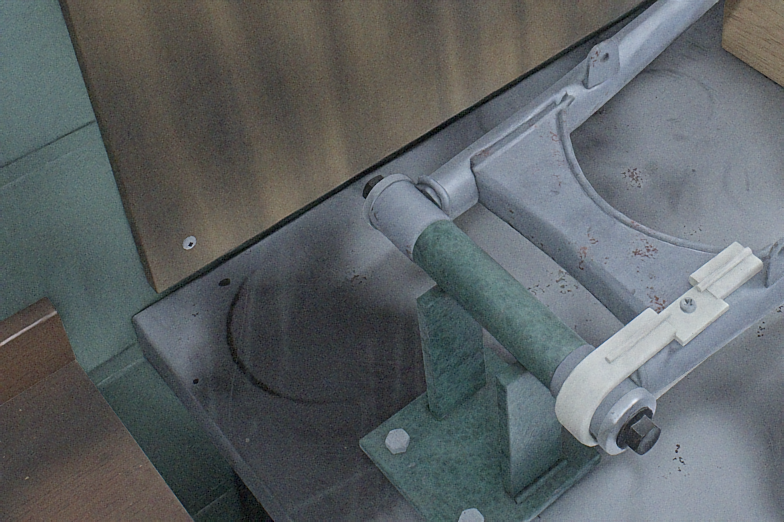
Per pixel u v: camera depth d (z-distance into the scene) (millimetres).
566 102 850
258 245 944
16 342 813
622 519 773
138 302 900
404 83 959
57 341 836
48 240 821
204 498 1052
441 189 789
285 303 902
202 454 1022
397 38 931
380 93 946
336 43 891
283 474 800
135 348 920
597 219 771
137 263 883
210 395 845
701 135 1026
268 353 870
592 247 754
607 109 1050
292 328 886
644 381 688
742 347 868
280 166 909
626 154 1010
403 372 857
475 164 807
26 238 809
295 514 779
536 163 808
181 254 881
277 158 903
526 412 737
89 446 806
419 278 918
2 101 752
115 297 883
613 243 756
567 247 760
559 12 1049
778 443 812
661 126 1034
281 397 843
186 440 1001
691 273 738
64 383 842
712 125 1034
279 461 807
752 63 1082
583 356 693
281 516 792
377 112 953
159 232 858
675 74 1082
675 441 814
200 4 796
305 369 860
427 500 776
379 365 861
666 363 698
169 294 911
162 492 781
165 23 784
